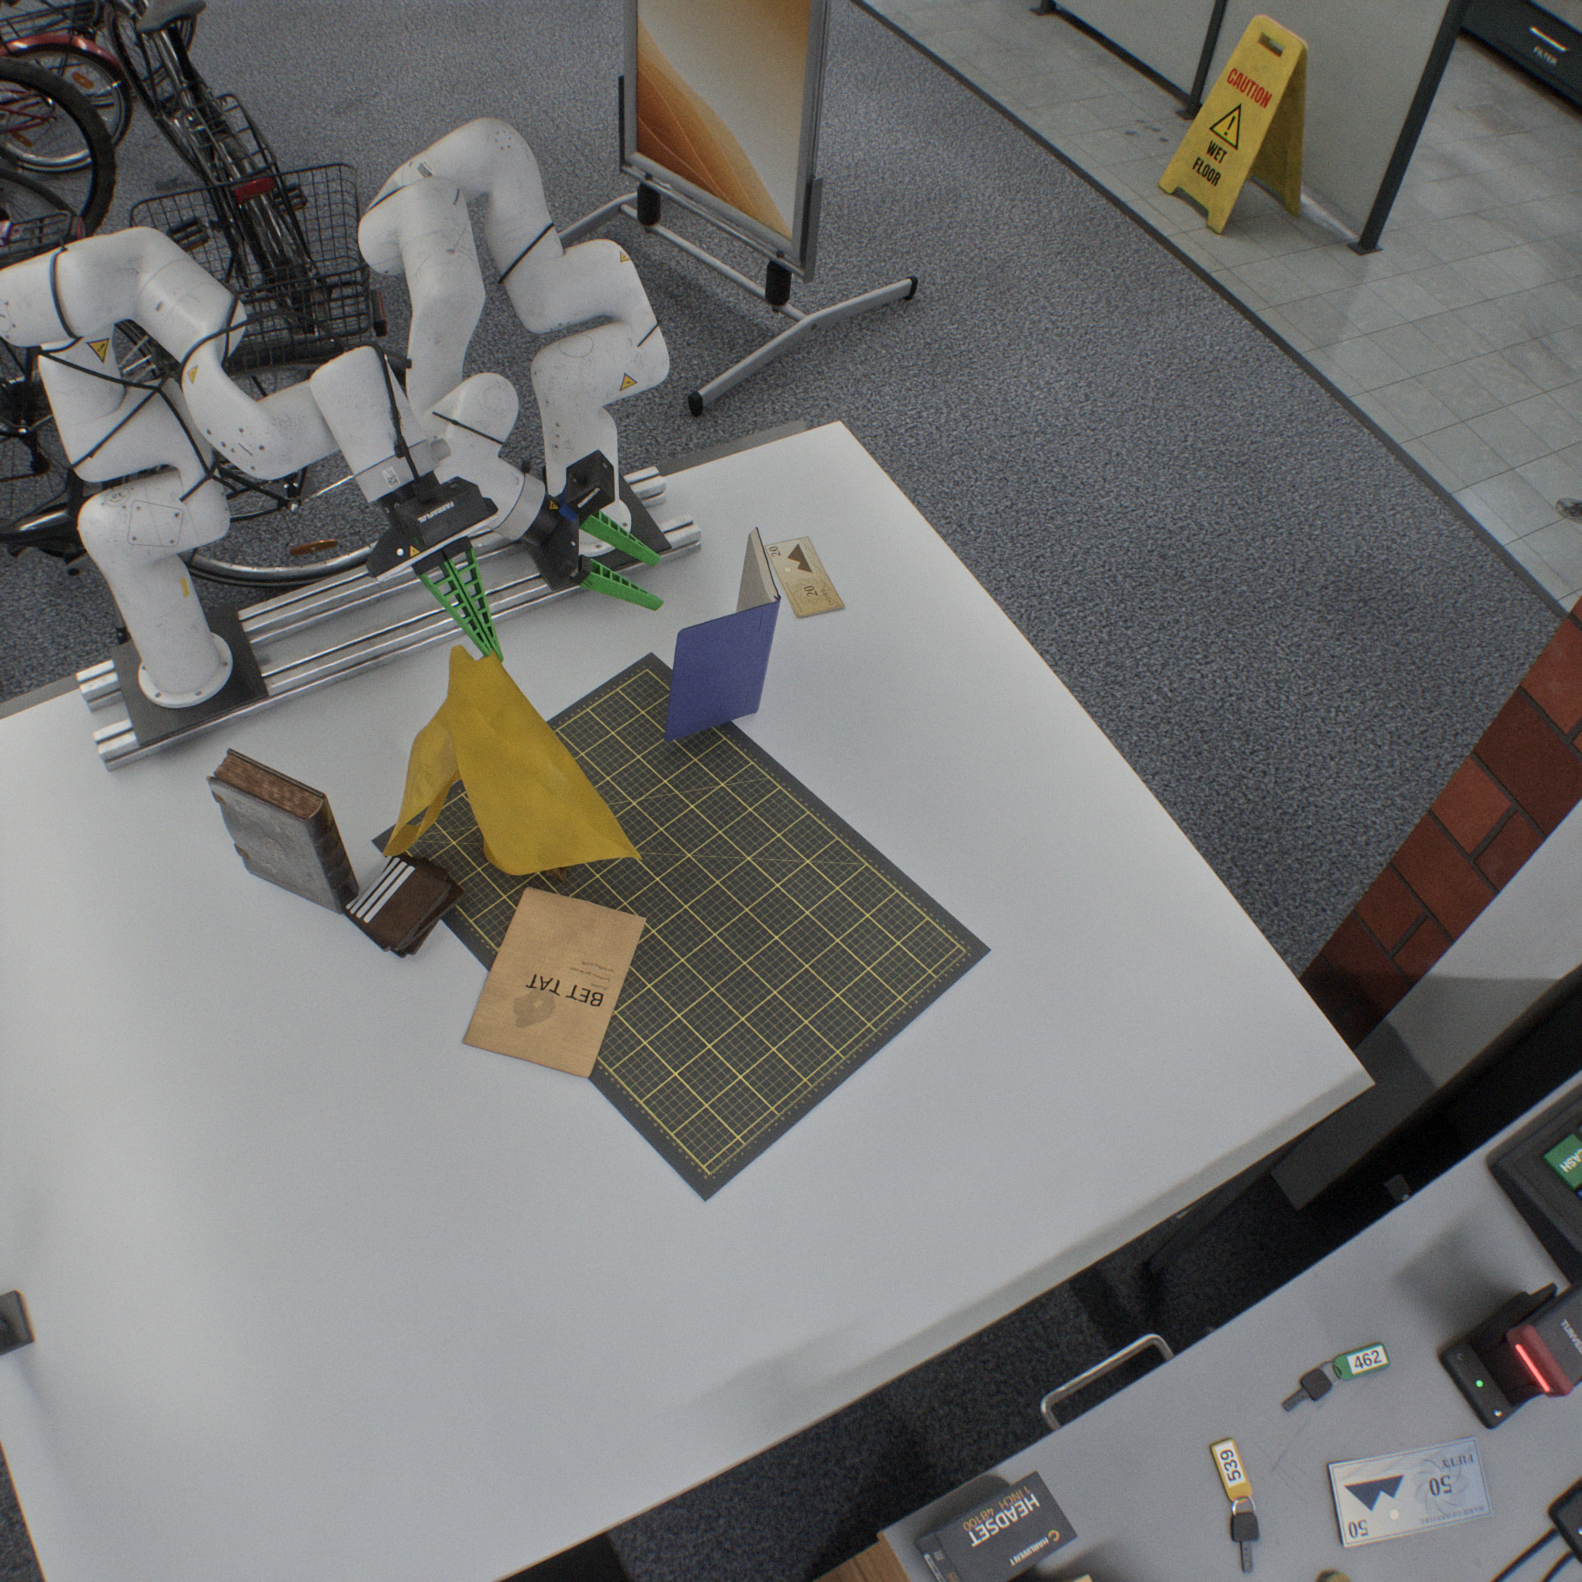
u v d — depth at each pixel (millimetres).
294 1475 1255
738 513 2017
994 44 4575
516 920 1616
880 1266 1411
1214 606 3033
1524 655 3011
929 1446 2019
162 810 1686
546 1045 1528
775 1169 1467
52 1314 1325
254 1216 1404
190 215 3775
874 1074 1534
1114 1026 1578
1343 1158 2073
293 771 1728
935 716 1821
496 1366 1333
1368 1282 1154
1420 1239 1177
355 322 3480
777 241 3270
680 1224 1428
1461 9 3254
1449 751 2834
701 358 3432
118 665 1755
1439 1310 1138
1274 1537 1027
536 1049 1524
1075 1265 1416
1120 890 1683
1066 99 4361
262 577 2876
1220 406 3442
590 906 1628
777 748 1780
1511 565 3179
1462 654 2999
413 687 1811
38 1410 1266
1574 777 1416
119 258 1229
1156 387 3468
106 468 1457
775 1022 1562
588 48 4411
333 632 1859
